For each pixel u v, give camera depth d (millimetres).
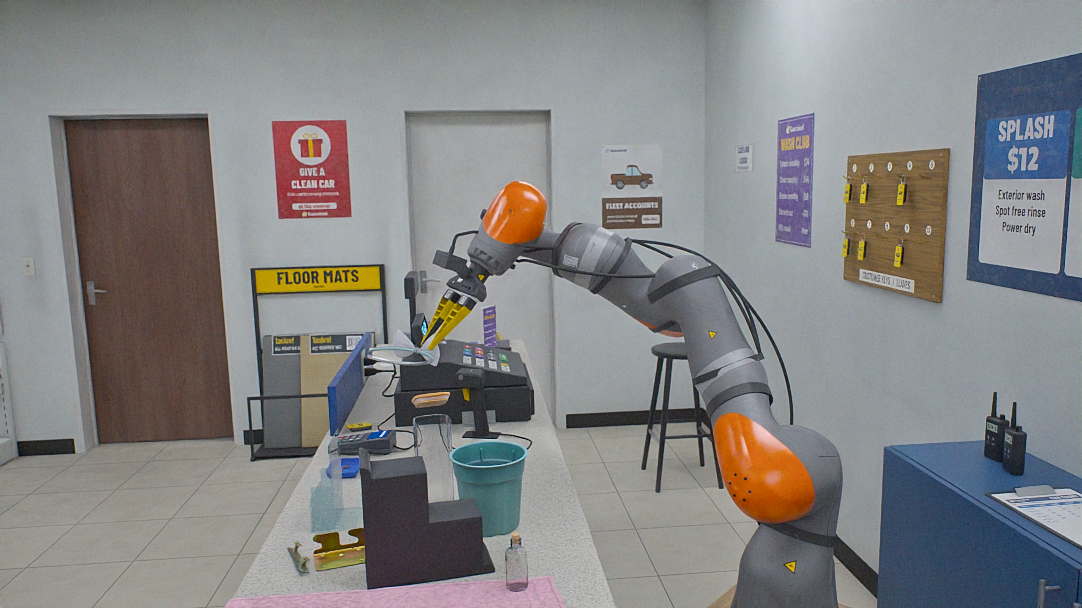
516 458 1707
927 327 2692
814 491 1410
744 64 4360
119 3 4680
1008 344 2287
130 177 4974
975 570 1893
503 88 4969
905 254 2776
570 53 4979
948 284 2565
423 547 1428
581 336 5247
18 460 4920
